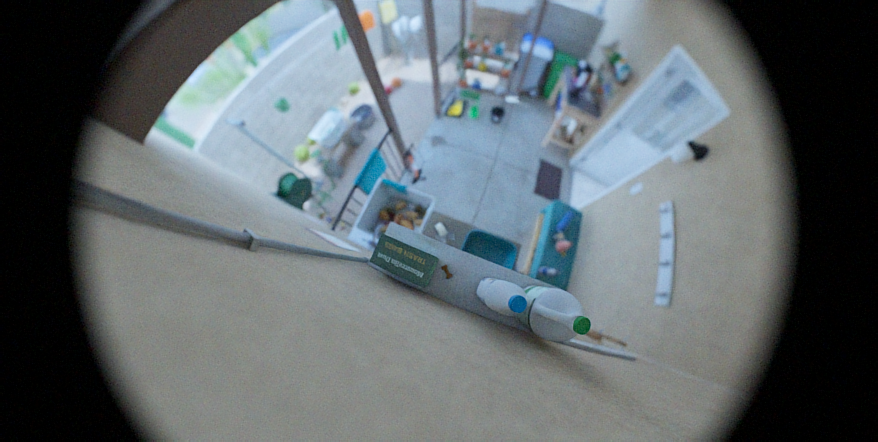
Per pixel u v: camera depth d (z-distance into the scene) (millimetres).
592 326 991
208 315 72
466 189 2414
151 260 57
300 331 131
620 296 857
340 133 2320
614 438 71
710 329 240
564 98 1782
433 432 82
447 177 2487
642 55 819
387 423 79
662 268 596
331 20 1954
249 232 222
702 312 303
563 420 109
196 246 121
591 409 126
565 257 1614
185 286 72
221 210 272
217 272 118
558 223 1715
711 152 358
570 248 1631
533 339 473
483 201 2347
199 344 50
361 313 243
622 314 778
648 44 708
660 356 412
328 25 1977
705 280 335
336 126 2174
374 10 2503
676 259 527
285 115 2276
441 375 164
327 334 151
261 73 1559
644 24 679
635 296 734
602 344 710
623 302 811
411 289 605
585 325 299
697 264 397
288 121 2381
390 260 561
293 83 2106
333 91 2933
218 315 80
